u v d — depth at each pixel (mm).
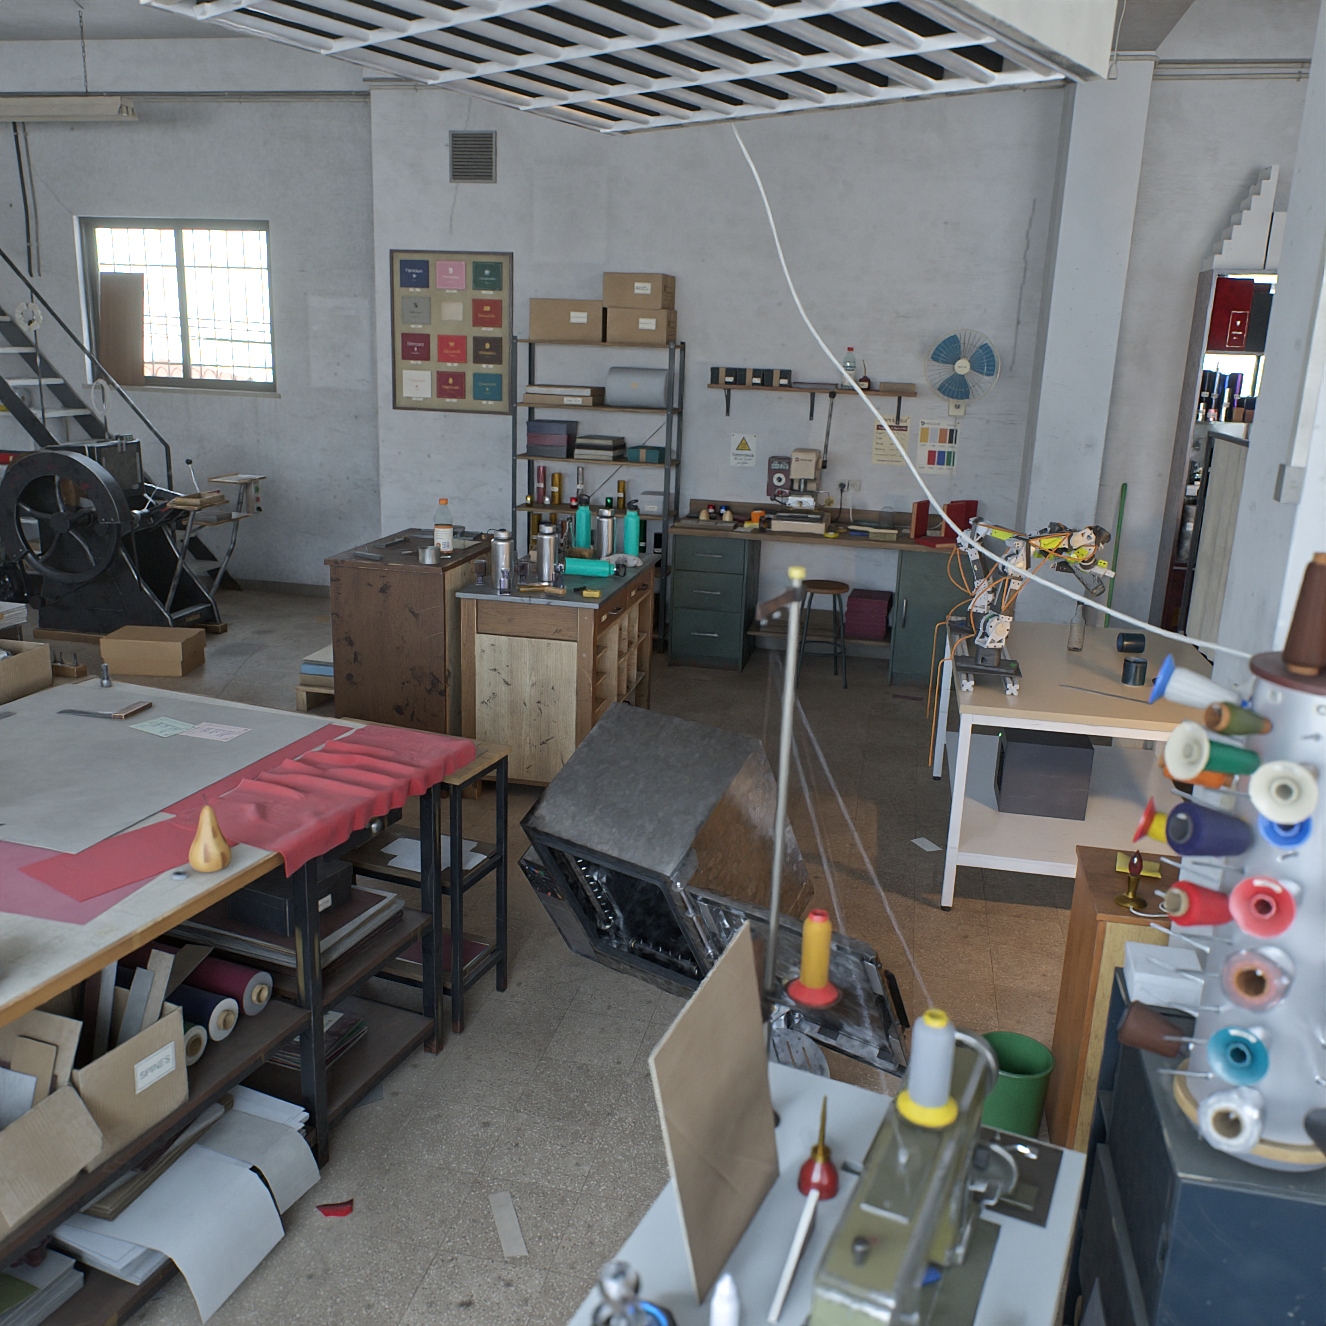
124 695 3391
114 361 8753
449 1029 3445
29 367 8879
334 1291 2498
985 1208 1700
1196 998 2112
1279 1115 1683
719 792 3219
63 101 7339
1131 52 5999
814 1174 1705
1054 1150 1826
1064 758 4489
